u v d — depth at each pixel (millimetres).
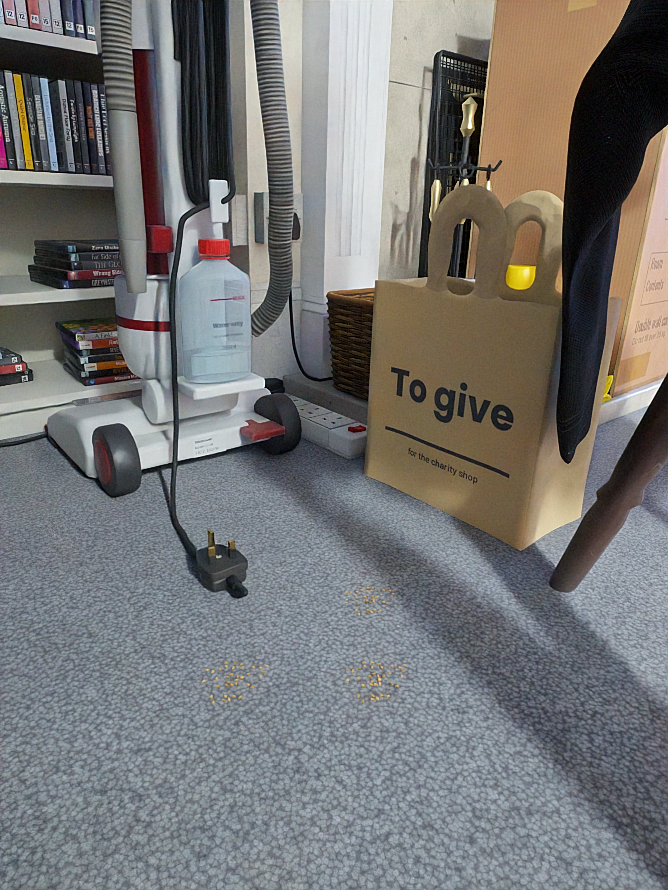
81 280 954
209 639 523
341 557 652
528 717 451
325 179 1062
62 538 674
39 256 1001
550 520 713
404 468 803
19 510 732
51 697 458
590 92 391
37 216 1097
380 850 355
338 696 466
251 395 928
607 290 544
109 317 1234
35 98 840
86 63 921
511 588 606
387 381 790
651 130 410
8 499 758
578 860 352
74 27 845
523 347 625
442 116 1234
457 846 358
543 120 1087
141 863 344
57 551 649
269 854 351
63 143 882
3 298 878
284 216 749
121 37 608
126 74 623
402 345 758
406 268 1331
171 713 446
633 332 1083
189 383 734
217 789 389
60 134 883
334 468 874
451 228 666
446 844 359
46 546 658
